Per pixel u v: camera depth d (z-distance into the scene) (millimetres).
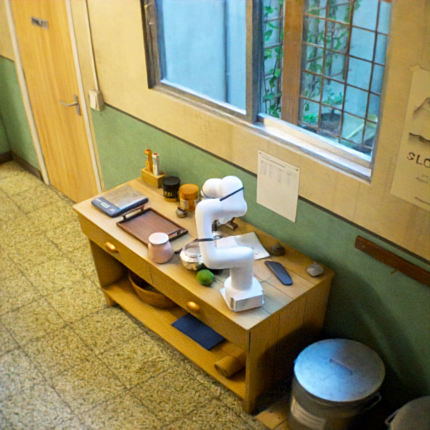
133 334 3077
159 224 2603
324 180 2109
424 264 1944
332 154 2086
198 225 2043
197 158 2642
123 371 2863
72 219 3946
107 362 2912
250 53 2076
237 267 2078
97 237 2733
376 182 1924
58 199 4150
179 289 2353
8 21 3398
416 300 2062
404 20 1505
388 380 2439
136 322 3151
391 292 2144
